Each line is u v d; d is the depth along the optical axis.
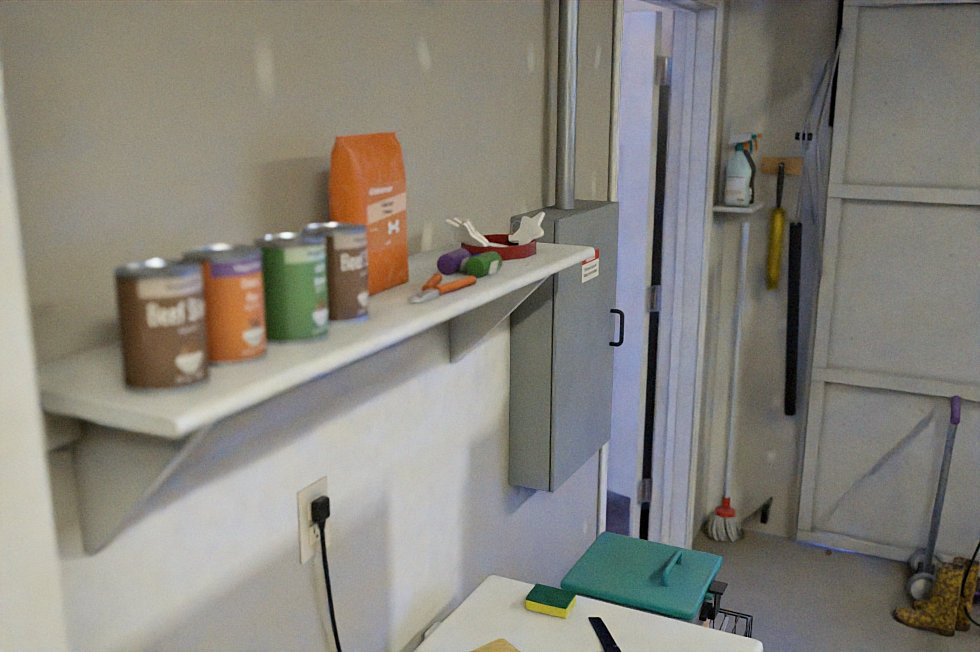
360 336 1.044
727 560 3.637
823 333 3.545
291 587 1.358
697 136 3.293
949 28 3.165
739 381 3.777
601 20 2.223
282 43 1.208
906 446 3.527
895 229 3.380
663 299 3.478
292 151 1.251
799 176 3.503
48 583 0.682
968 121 3.201
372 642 1.583
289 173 1.251
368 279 1.235
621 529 3.711
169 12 1.032
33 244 0.911
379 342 1.050
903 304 3.423
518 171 1.899
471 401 1.820
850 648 3.057
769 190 3.563
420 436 1.653
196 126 1.089
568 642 1.603
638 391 3.538
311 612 1.411
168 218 1.066
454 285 1.272
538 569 2.252
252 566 1.272
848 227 3.450
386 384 1.532
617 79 2.324
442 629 1.641
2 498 0.644
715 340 3.746
